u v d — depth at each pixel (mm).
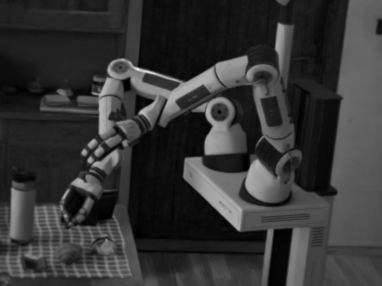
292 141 3440
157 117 3334
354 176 5687
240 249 5790
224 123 3860
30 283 3511
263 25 5527
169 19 5451
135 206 5568
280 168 3474
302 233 3785
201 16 5469
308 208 3602
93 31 4983
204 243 5826
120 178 5513
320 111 3659
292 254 3843
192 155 5695
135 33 5288
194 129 5652
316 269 3834
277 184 3519
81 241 3860
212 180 3747
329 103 3655
